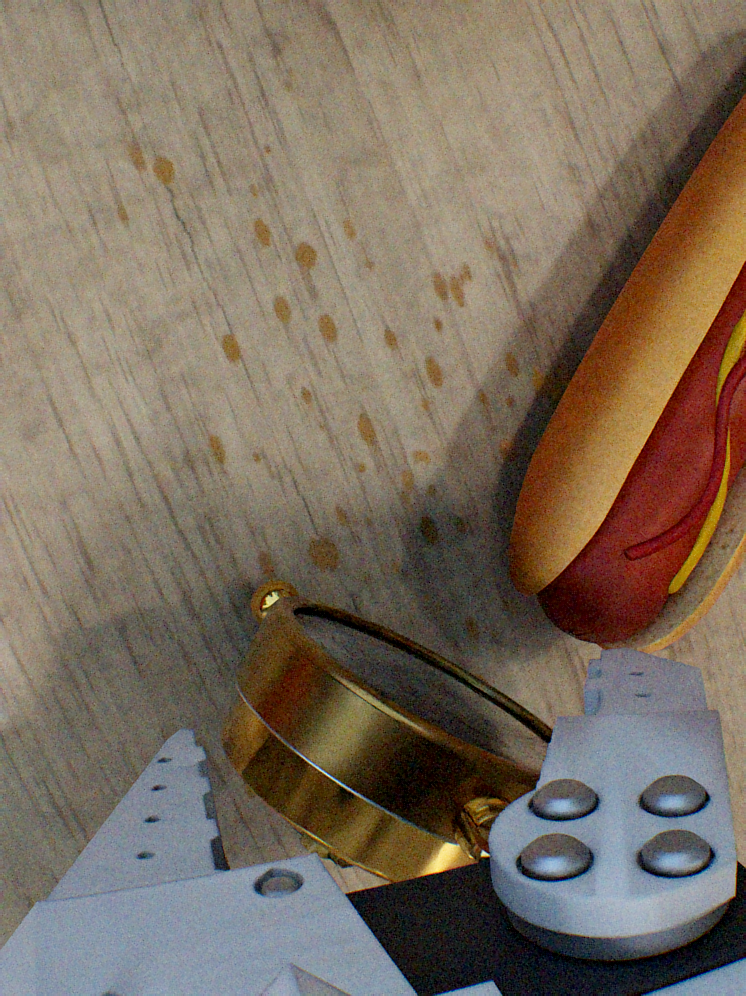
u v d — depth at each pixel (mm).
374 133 200
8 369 181
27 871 187
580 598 190
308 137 196
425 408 207
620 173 218
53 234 182
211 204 191
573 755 106
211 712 197
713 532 196
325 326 199
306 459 200
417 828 146
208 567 195
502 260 210
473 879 99
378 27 198
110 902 93
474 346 210
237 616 198
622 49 216
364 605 206
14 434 182
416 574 209
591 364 198
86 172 183
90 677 189
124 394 188
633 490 191
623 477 187
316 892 93
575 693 222
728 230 194
